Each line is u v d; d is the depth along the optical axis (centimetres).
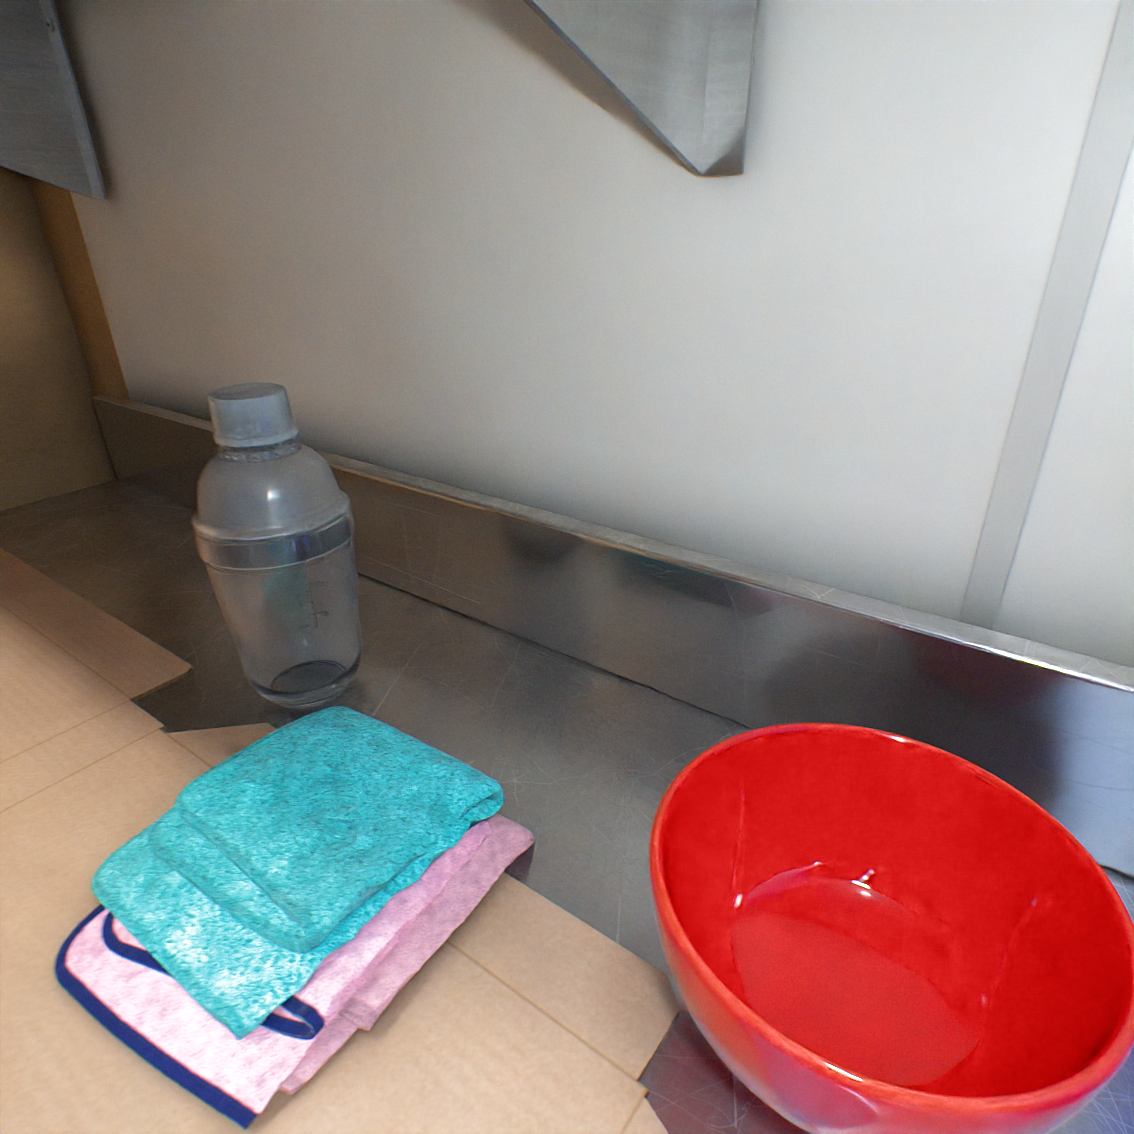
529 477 53.0
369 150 50.5
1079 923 24.1
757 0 33.4
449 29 43.3
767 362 39.4
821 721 41.0
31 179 81.6
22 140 66.8
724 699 44.6
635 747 43.1
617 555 45.4
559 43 39.7
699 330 41.0
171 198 66.7
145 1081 26.7
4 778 41.1
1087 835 34.5
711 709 45.5
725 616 42.3
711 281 39.6
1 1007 29.2
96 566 66.4
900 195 32.9
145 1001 28.7
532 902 33.2
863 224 34.2
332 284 58.0
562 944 31.3
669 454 45.2
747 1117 25.6
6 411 86.0
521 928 32.0
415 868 32.0
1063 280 30.5
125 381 86.2
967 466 35.4
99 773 41.4
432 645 53.5
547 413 49.8
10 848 36.6
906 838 30.3
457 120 45.4
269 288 63.0
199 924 29.8
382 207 51.8
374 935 29.7
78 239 80.3
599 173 41.1
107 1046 27.8
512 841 35.2
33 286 85.0
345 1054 27.4
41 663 51.6
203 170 62.4
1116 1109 25.6
